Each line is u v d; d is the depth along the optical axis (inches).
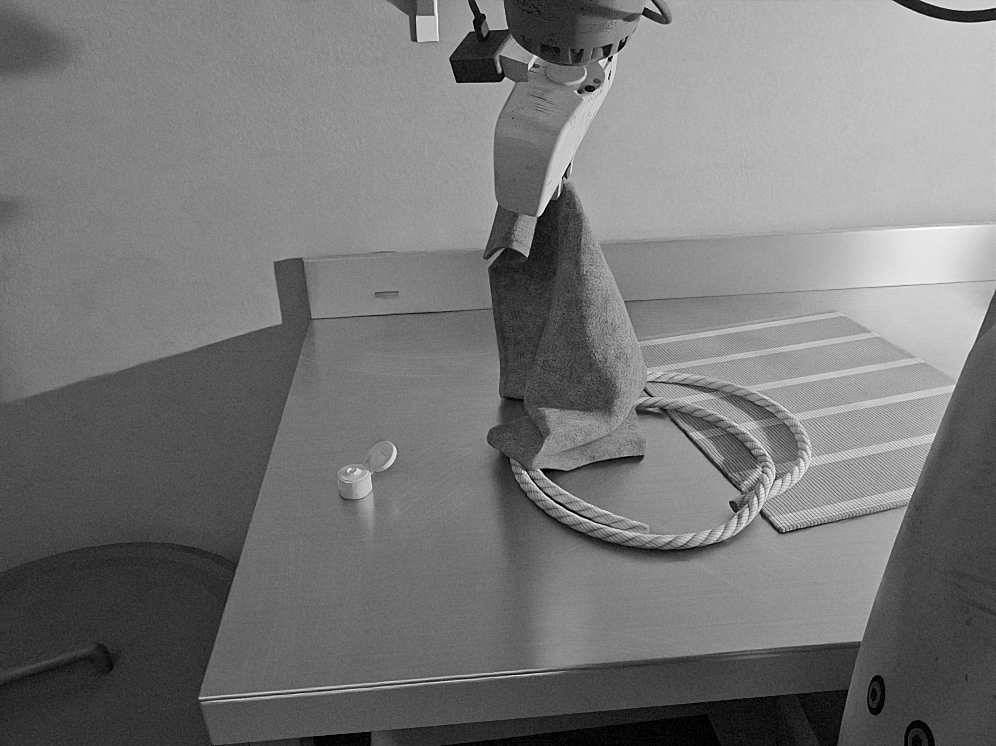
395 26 34.65
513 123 22.55
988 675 5.60
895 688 6.46
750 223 40.16
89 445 42.83
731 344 35.75
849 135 38.51
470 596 22.26
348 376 34.27
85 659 36.12
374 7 34.24
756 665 20.49
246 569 23.50
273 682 19.77
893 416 29.92
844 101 37.74
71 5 33.26
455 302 40.03
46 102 34.88
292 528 25.15
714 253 39.98
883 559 23.16
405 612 21.78
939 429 7.27
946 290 41.04
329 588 22.69
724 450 28.18
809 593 22.02
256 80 35.18
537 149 22.43
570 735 49.95
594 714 51.30
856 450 27.96
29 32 33.58
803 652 20.44
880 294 40.80
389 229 38.76
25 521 44.70
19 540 45.25
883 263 41.00
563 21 20.93
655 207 39.36
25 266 38.11
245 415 42.78
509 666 20.03
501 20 34.89
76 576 41.14
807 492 25.88
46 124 35.29
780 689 20.99
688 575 22.78
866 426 29.34
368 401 32.28
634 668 20.18
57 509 44.51
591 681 20.26
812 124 38.12
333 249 38.98
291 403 32.30
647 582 22.57
